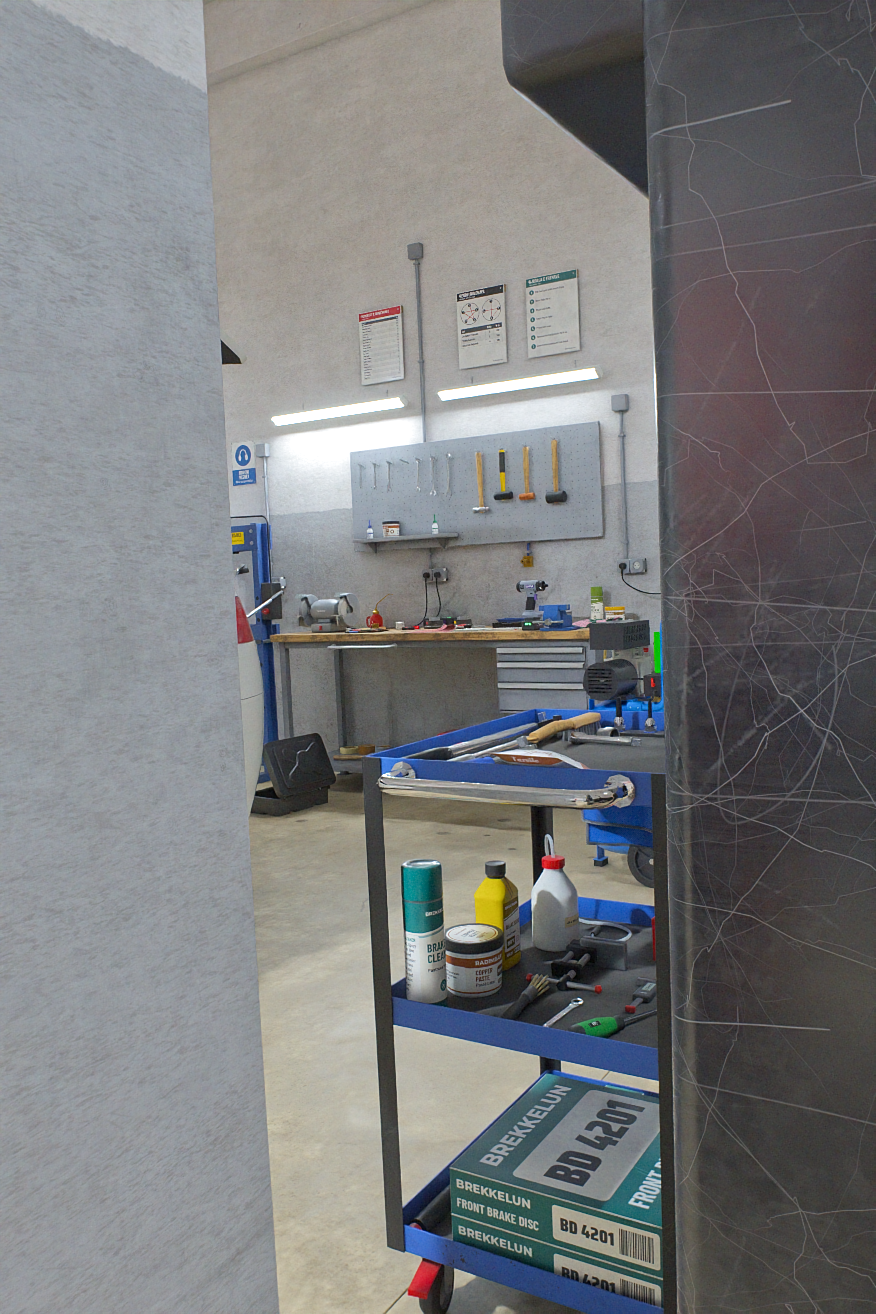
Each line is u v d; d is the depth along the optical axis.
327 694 6.635
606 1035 1.500
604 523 5.578
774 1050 0.351
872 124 0.310
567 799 1.325
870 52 0.308
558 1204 1.499
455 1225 1.597
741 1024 0.356
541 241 5.615
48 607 0.844
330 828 5.091
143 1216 0.930
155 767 0.943
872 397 0.317
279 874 4.305
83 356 0.872
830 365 0.322
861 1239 0.341
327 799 5.690
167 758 0.955
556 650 5.125
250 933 1.051
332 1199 1.991
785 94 0.322
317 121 6.284
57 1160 0.851
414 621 6.250
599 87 0.421
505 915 1.788
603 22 0.395
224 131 6.656
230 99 6.609
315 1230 1.895
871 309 0.315
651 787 1.352
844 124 0.314
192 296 0.978
